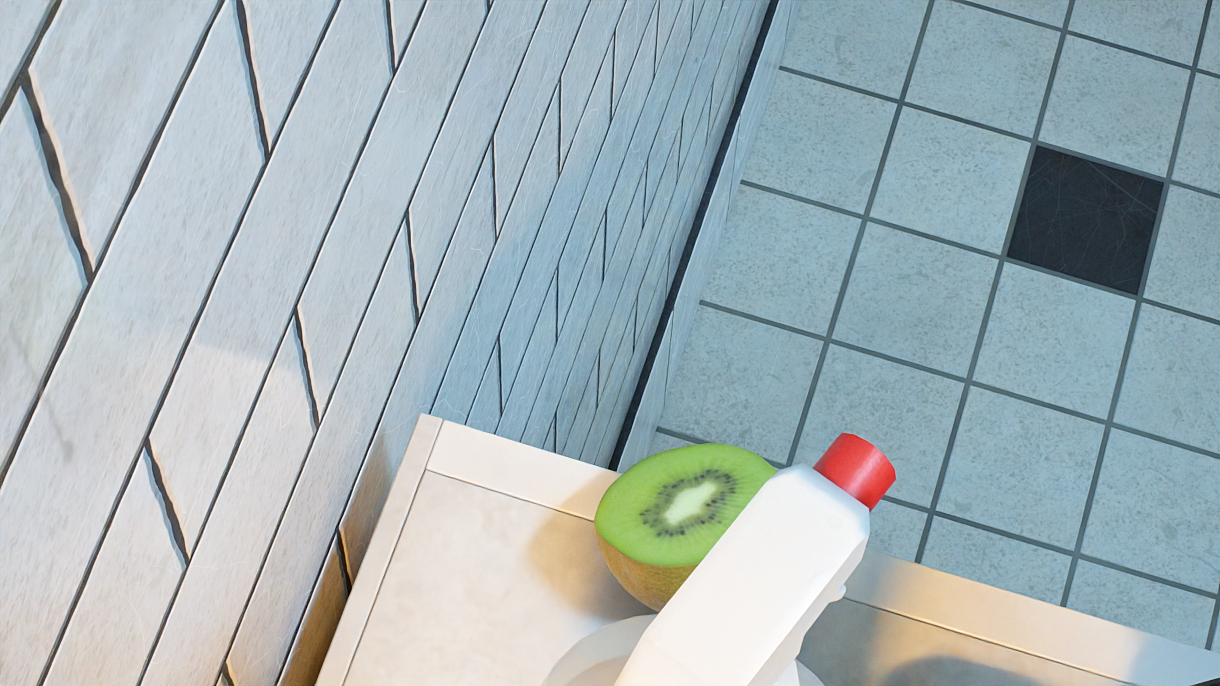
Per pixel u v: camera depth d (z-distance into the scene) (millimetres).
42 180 440
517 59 852
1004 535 1679
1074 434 1713
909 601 761
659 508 736
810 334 1744
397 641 751
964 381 1730
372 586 759
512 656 750
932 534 1678
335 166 647
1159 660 754
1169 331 1751
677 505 736
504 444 781
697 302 1735
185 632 632
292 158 603
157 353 540
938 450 1705
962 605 760
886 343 1741
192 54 503
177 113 505
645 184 1303
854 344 1741
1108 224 1789
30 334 457
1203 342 1748
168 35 485
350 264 697
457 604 757
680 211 1511
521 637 753
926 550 1672
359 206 687
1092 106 1833
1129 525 1684
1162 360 1741
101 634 558
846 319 1749
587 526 769
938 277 1766
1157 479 1700
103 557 543
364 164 678
